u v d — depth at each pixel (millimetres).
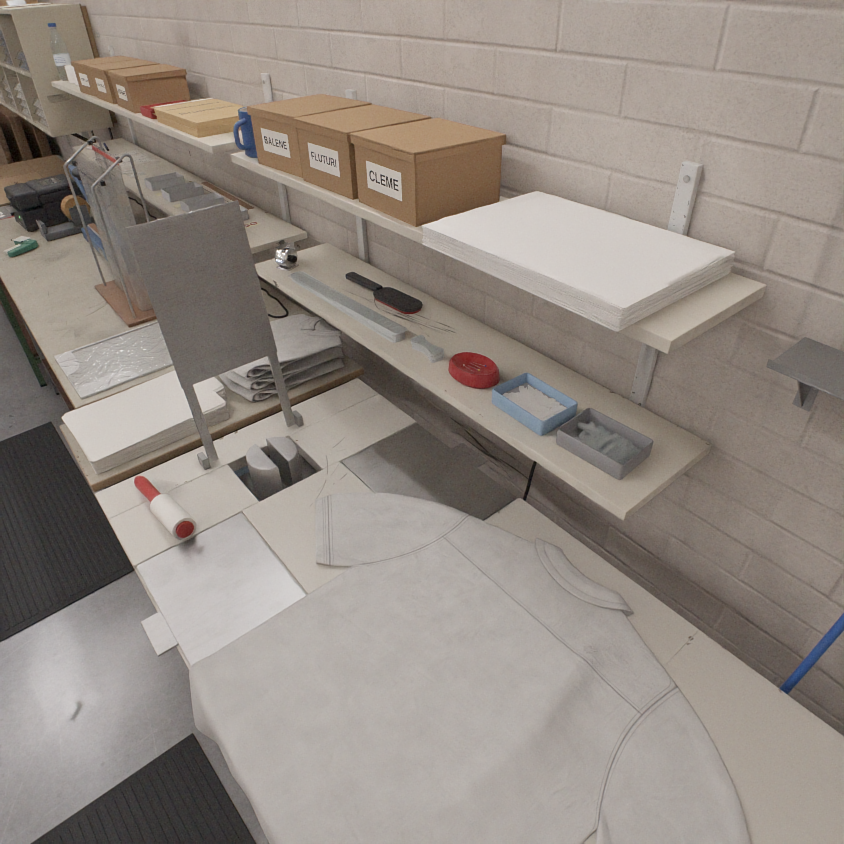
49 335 1767
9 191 2447
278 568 1069
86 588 2120
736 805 741
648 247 795
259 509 1186
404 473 1263
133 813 1539
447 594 1015
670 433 958
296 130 1131
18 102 3120
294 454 1254
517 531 1130
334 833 731
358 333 1231
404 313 1292
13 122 3886
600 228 853
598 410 1010
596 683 881
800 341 773
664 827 729
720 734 822
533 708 834
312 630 963
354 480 1248
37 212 2468
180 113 1588
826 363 730
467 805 750
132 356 1645
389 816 746
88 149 2589
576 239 820
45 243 2382
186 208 1846
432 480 1245
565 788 764
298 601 1008
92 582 2137
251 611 998
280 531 1139
